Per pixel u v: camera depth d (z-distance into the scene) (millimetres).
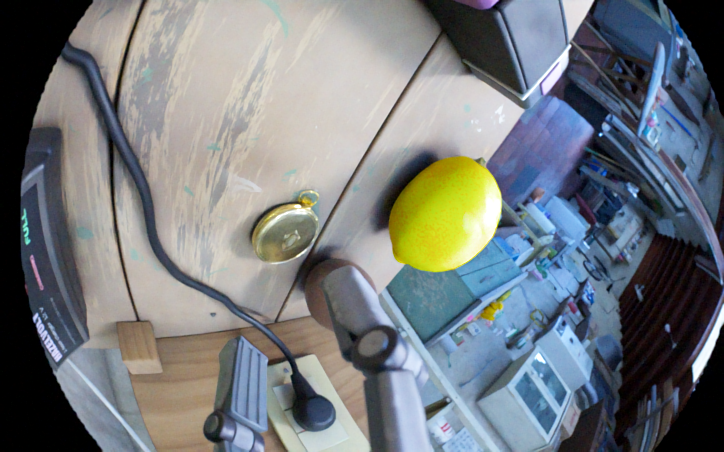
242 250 176
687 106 1354
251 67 98
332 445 193
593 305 3765
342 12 99
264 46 94
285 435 182
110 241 104
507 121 231
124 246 113
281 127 129
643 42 924
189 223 135
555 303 2873
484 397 1275
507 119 228
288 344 264
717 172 1077
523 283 2773
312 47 106
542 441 959
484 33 97
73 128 54
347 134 155
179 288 163
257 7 79
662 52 458
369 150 176
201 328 212
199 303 187
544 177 3438
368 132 162
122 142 77
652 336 2197
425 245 185
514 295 2465
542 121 2240
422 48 134
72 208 73
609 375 2242
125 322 145
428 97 164
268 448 168
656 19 739
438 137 199
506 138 2106
